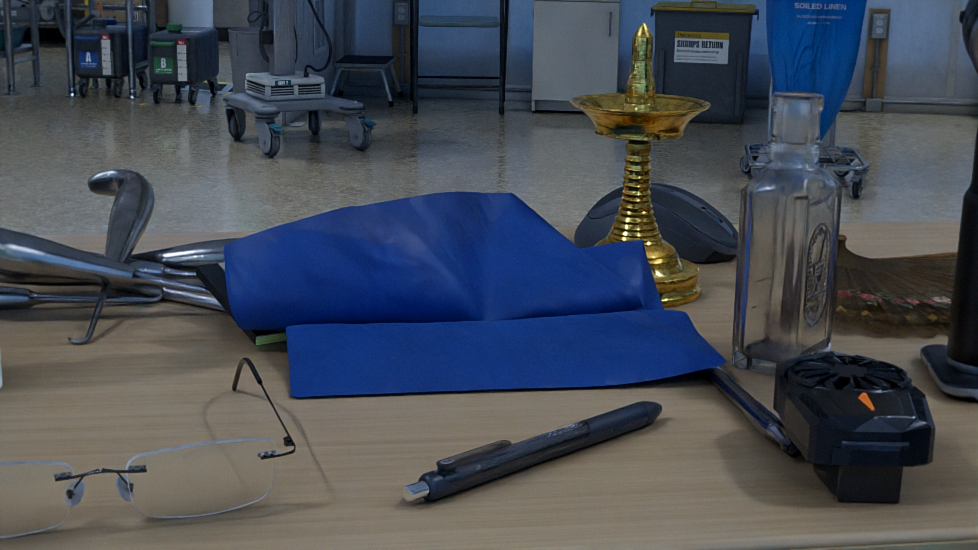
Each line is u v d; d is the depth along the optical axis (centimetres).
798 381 60.1
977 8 66.1
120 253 81.8
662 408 65.9
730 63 749.1
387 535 53.8
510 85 825.9
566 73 773.9
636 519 55.6
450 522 55.0
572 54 771.3
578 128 733.7
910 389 59.8
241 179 591.0
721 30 745.7
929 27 795.1
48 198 549.1
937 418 67.0
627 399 68.8
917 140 716.3
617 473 60.0
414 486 56.1
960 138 724.8
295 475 59.2
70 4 803.6
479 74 827.0
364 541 53.3
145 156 637.4
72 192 560.5
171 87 856.3
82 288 85.9
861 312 83.9
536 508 56.4
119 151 648.2
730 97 753.6
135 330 78.0
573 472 60.0
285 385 69.9
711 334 79.2
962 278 70.4
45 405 66.6
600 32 767.4
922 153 680.0
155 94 787.6
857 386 61.1
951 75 799.5
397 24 821.2
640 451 62.4
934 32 795.5
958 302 70.8
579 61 771.8
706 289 88.2
